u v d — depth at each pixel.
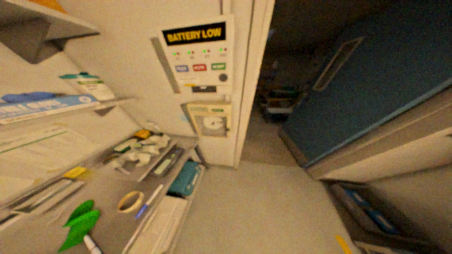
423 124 0.503
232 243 0.737
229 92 0.399
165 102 0.618
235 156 1.026
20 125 0.277
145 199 0.418
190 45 0.301
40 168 0.443
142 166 0.511
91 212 0.372
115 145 0.692
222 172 1.285
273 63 4.770
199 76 0.369
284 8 1.753
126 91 0.600
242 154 1.567
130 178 0.451
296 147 1.434
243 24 0.310
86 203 0.409
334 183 1.108
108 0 0.317
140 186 0.469
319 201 0.958
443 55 0.447
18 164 0.397
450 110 0.443
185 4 0.298
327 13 1.951
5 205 0.370
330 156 0.969
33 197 0.403
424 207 0.695
